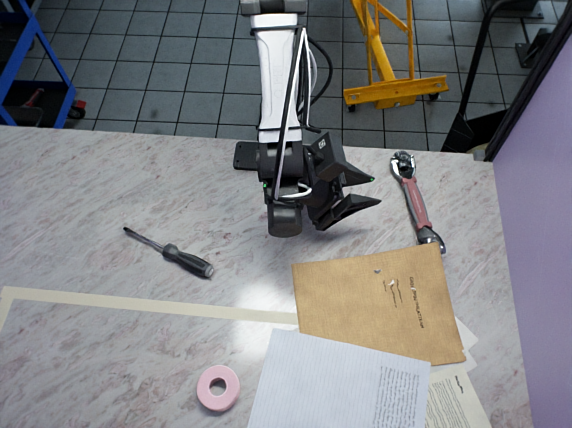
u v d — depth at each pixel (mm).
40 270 896
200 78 2354
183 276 887
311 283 873
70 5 2647
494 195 968
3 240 928
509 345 817
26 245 922
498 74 2349
